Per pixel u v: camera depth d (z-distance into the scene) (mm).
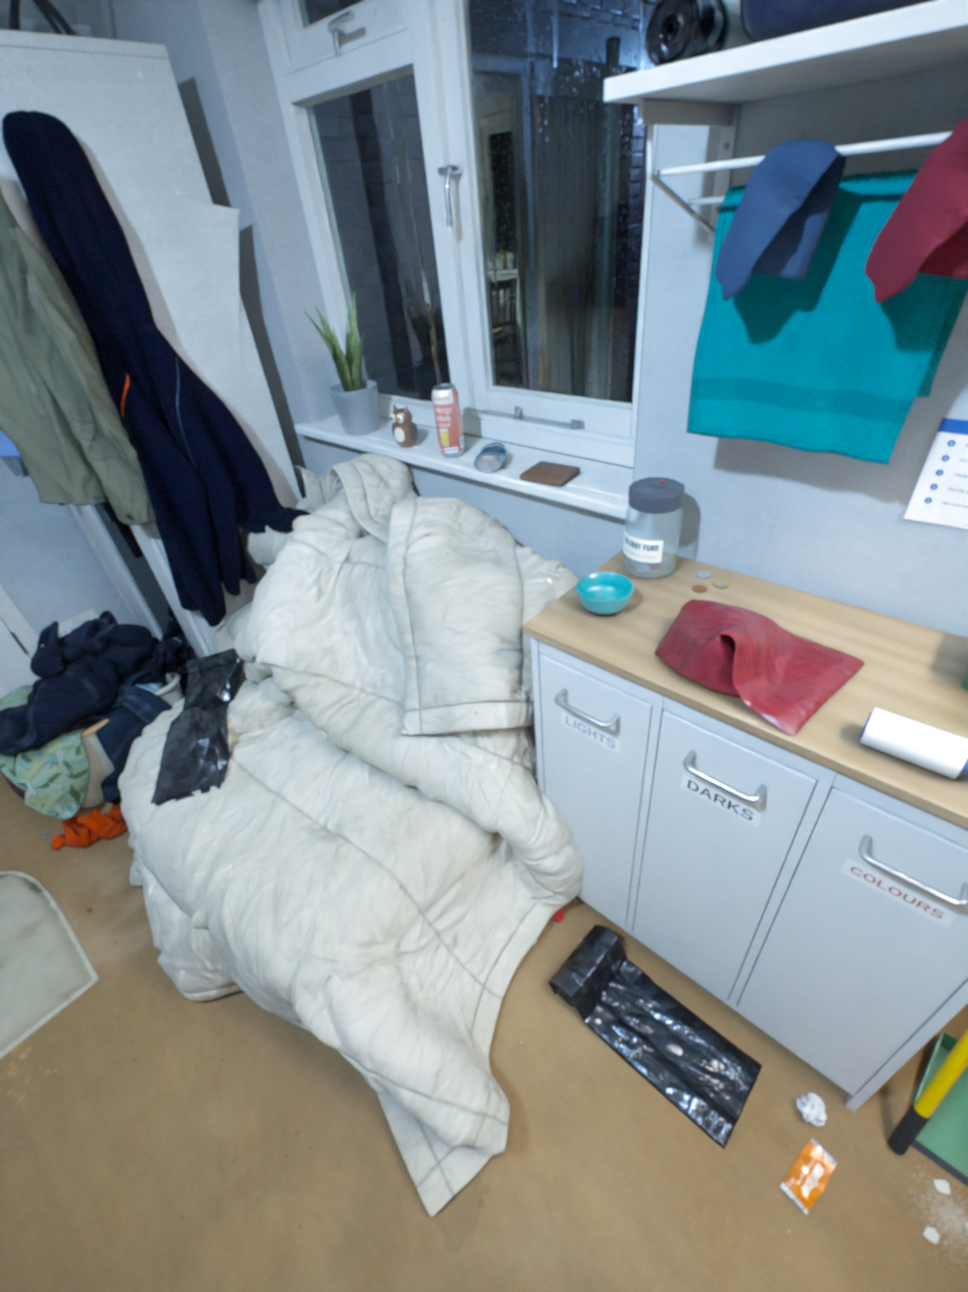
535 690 1108
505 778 1200
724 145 794
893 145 559
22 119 1134
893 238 583
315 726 1366
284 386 1850
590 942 1346
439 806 1251
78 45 1189
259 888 1137
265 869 1169
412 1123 1123
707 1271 964
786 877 907
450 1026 1163
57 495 1433
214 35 1331
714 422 878
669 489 1016
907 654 869
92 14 1554
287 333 1696
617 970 1340
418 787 1244
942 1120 1089
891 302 678
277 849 1201
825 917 894
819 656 870
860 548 944
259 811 1275
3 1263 1042
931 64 615
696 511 1107
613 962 1328
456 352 1498
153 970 1439
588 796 1173
